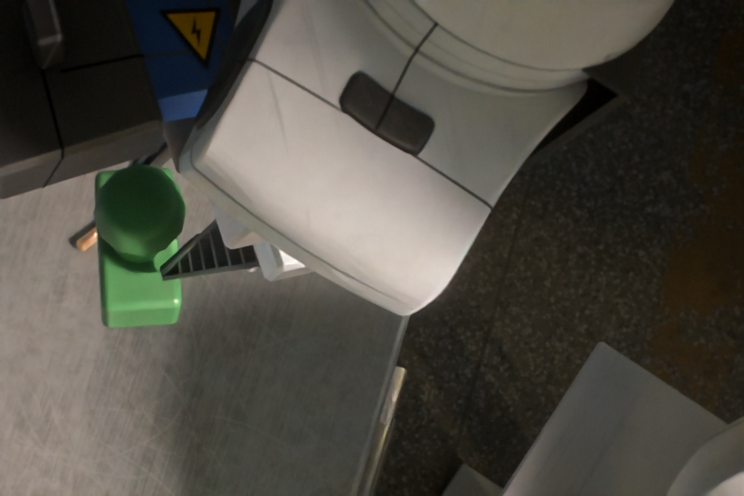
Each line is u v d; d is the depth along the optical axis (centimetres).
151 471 87.3
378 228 42.8
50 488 87.1
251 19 43.5
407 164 43.0
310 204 42.4
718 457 64.2
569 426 101.3
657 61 182.9
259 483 87.2
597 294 177.6
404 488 173.4
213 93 43.7
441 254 43.3
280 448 87.5
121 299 63.8
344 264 43.1
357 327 88.8
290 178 42.3
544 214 179.3
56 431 87.7
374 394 88.1
